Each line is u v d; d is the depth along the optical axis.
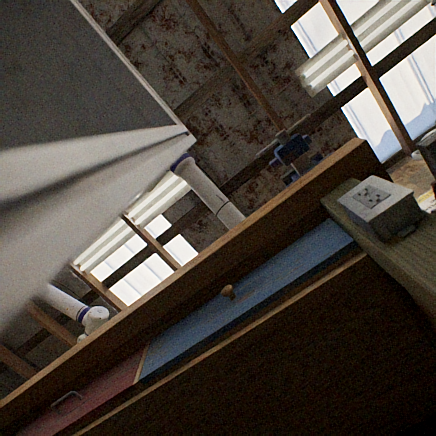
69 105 0.513
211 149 1.935
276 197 0.729
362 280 0.565
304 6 1.627
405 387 0.660
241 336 0.614
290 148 0.733
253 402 0.680
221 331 0.634
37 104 0.513
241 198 2.062
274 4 1.649
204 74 1.769
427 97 1.846
